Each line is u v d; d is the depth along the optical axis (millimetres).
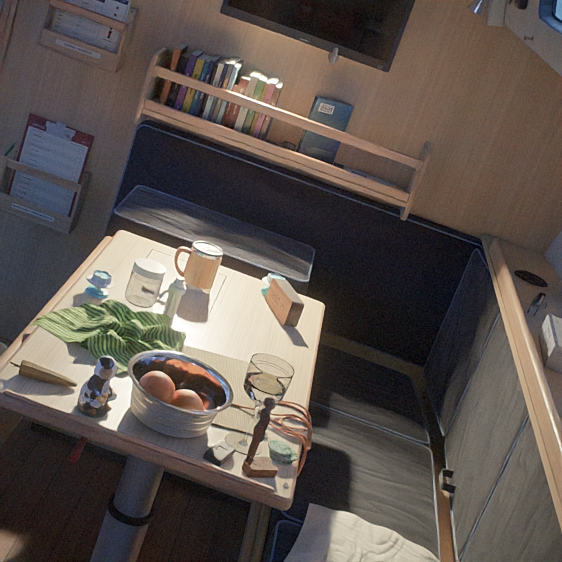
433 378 3401
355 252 3494
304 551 2283
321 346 3558
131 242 2999
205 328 2625
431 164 3454
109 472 3295
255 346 2623
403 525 2671
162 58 3385
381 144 3457
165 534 3096
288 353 2648
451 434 3033
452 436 3011
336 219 3472
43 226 3600
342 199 3455
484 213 3478
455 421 3045
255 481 2029
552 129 3365
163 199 3376
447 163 3445
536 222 3462
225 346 2567
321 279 3541
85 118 3573
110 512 2624
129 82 3514
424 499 2834
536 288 3092
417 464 3003
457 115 3394
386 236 3465
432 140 3430
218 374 2204
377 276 3511
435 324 3539
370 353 3685
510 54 3313
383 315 3551
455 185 3463
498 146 3405
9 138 3634
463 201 3476
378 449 3003
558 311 2953
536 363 2363
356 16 3252
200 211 3378
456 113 3392
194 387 2229
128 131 3566
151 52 3473
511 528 2188
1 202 3593
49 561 2824
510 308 2757
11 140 3635
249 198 3492
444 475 2855
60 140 3571
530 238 3481
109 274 2601
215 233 3228
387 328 3564
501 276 2990
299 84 3436
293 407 2380
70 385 2143
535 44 2762
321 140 3393
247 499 3309
